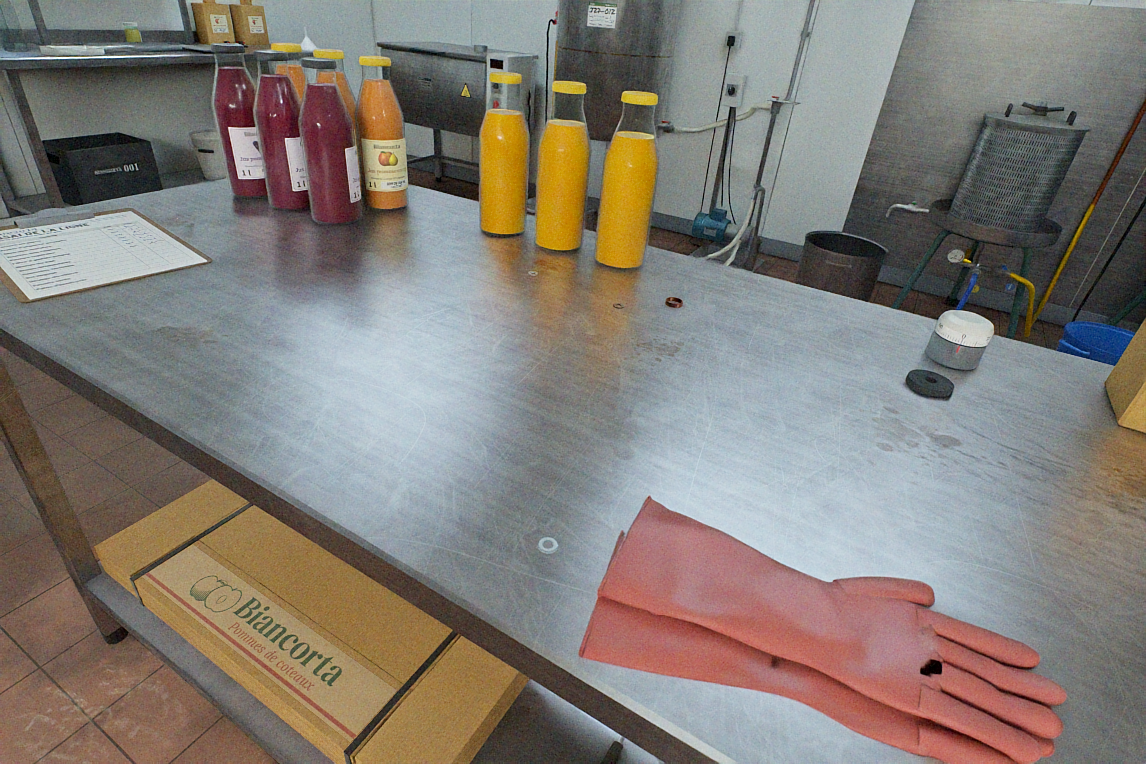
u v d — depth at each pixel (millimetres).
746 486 560
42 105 3181
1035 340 3060
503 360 722
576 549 481
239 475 535
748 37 3449
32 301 760
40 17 2912
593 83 3258
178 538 1259
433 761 930
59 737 1173
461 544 476
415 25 4535
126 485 1753
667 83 3414
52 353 665
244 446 557
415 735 961
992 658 417
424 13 4454
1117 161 2848
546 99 3892
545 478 549
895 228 3466
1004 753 363
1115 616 463
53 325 716
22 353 707
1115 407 718
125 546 1232
